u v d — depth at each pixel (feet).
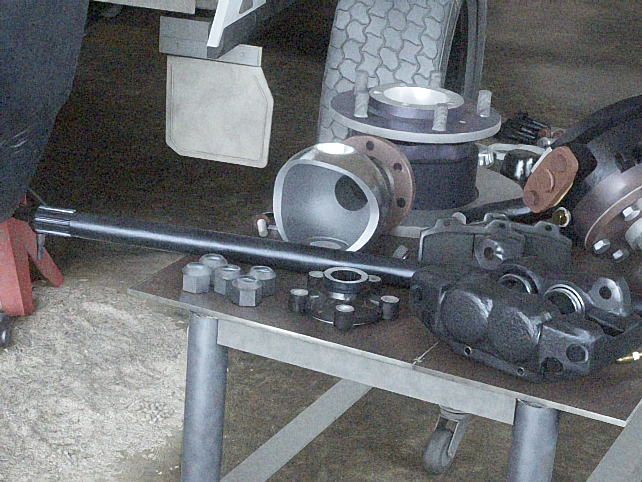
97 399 8.457
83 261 10.450
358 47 9.166
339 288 5.194
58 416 8.284
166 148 12.949
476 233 5.590
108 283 10.125
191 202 11.733
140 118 13.711
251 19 9.727
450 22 9.344
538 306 4.765
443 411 8.055
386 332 5.142
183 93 9.916
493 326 4.802
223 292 5.329
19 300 9.499
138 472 7.843
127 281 10.182
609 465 6.168
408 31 9.134
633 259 5.979
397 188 5.891
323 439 8.328
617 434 8.653
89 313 9.589
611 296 4.887
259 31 10.146
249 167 12.642
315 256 5.530
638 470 6.249
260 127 9.854
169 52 9.840
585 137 5.519
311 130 13.772
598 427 8.716
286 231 5.716
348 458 8.151
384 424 8.548
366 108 6.170
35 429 8.128
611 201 5.484
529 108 15.048
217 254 5.458
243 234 5.906
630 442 6.369
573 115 14.932
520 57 17.033
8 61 6.004
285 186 5.730
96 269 10.335
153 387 8.706
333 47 9.206
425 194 6.188
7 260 9.530
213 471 5.431
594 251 5.627
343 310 5.104
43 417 8.241
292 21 17.839
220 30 9.187
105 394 8.539
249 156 9.935
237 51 9.721
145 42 16.351
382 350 5.005
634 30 18.832
